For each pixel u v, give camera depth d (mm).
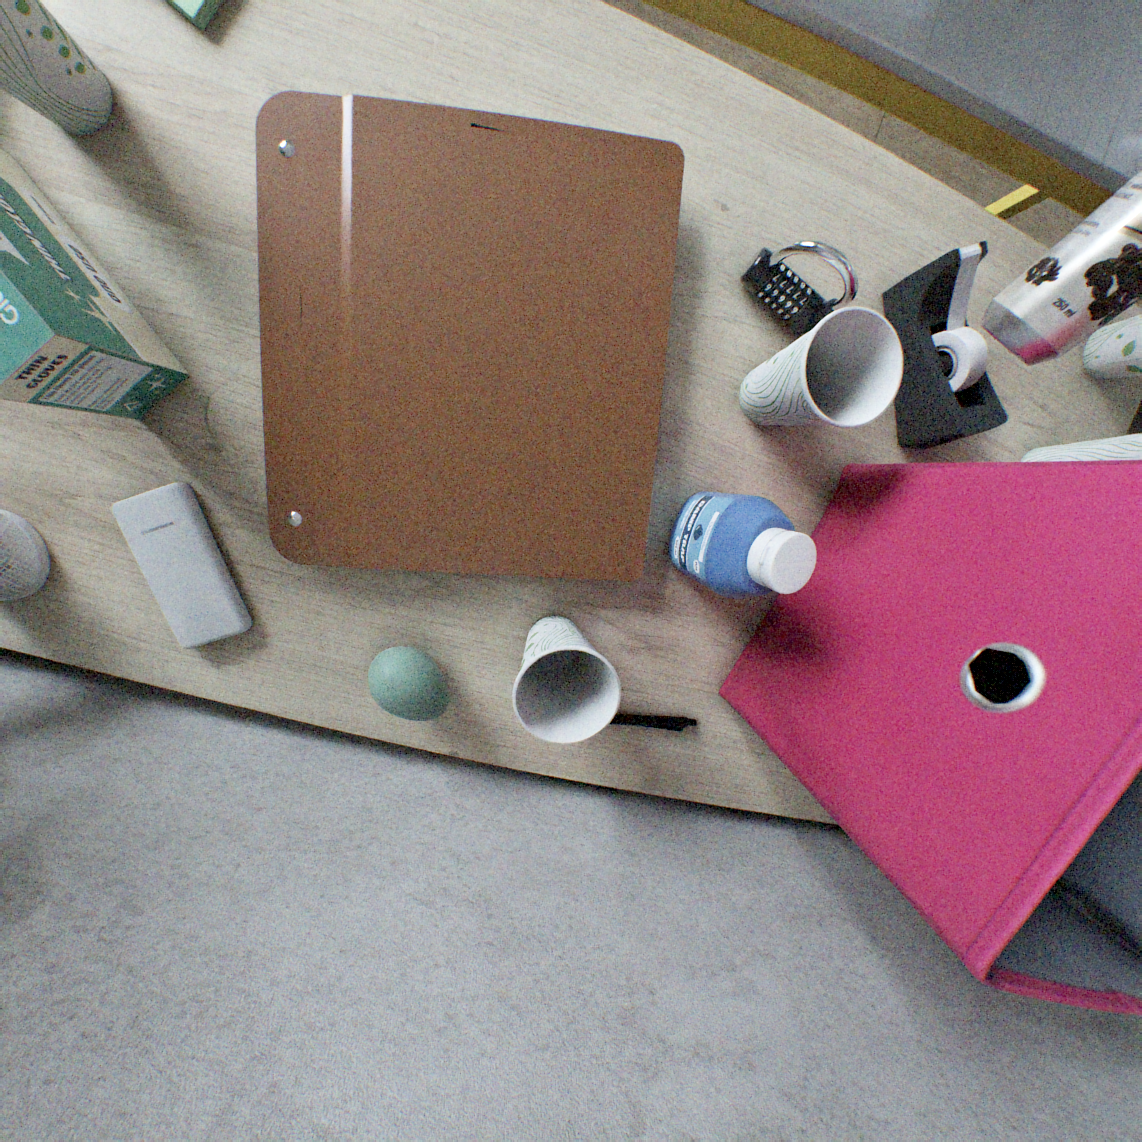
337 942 260
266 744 403
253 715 435
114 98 282
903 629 281
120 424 332
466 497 350
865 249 362
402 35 293
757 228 350
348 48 292
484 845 372
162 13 274
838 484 407
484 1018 245
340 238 300
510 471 349
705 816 505
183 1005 206
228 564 367
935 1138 241
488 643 408
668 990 292
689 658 434
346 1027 221
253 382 337
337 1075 201
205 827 303
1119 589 182
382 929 277
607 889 364
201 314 321
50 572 351
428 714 366
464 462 343
